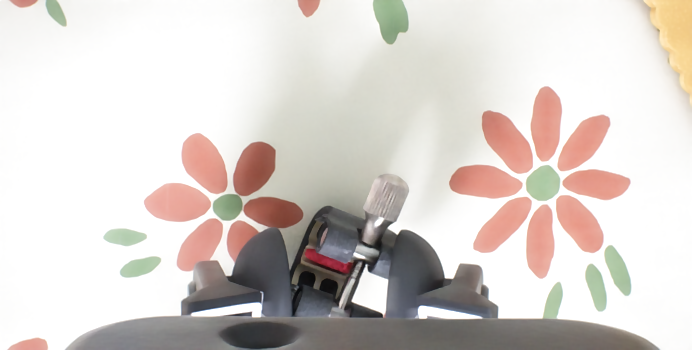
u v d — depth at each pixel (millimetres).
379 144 253
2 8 226
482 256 264
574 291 272
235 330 53
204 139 242
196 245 244
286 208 249
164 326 53
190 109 240
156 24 236
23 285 234
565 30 263
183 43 238
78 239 237
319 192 250
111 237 239
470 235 262
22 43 228
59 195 234
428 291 208
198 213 243
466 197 261
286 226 249
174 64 238
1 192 231
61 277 236
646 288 278
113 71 235
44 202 234
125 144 237
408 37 252
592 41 265
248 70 243
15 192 232
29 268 234
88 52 233
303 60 246
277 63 244
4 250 232
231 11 240
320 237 217
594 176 270
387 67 252
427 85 255
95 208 237
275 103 245
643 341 51
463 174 260
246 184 246
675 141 275
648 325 279
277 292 203
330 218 217
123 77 235
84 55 232
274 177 247
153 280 242
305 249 248
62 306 237
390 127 253
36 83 230
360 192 253
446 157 258
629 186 273
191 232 243
